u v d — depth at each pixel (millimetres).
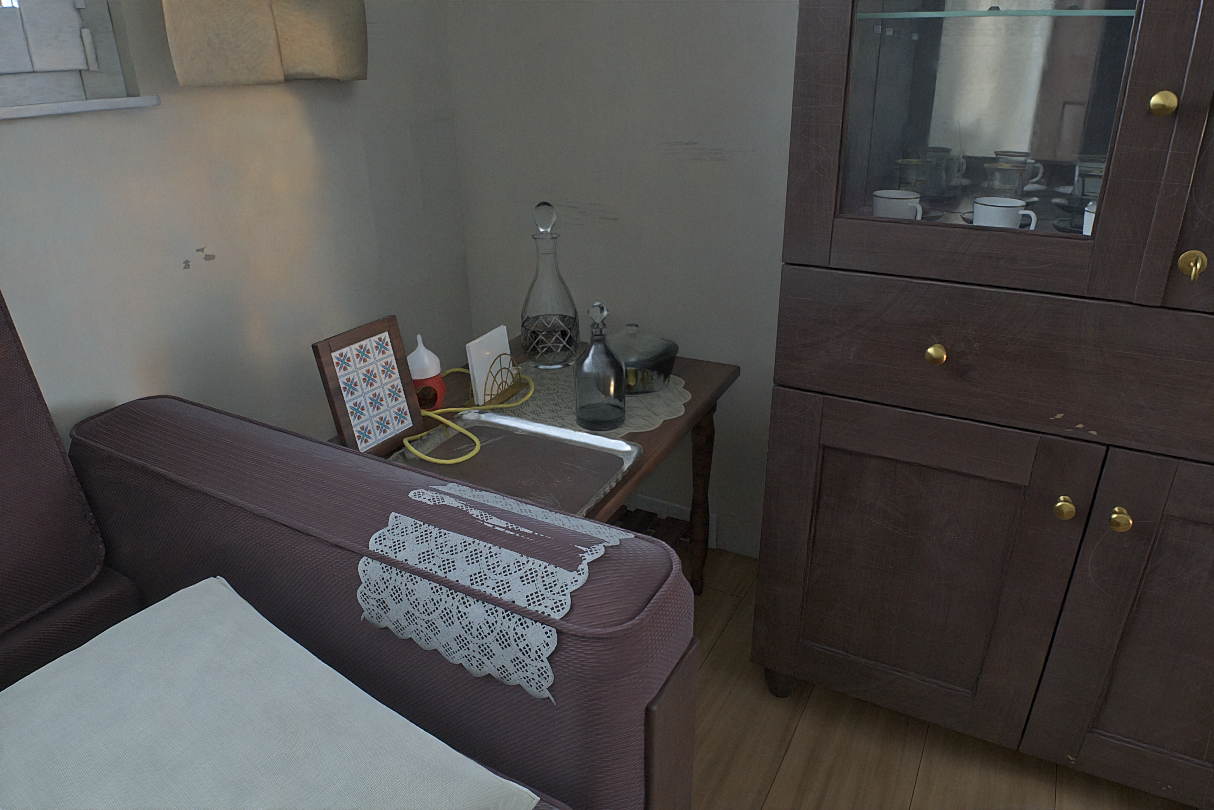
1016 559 944
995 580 976
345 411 1009
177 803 455
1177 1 671
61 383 1015
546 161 1533
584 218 1538
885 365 939
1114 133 738
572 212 1547
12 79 916
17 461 826
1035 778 1102
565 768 643
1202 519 820
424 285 1624
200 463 839
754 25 1243
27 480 836
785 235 942
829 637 1138
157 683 539
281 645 606
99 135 997
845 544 1068
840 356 964
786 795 1097
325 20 1110
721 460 1588
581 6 1377
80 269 1010
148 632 606
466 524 692
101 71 1009
